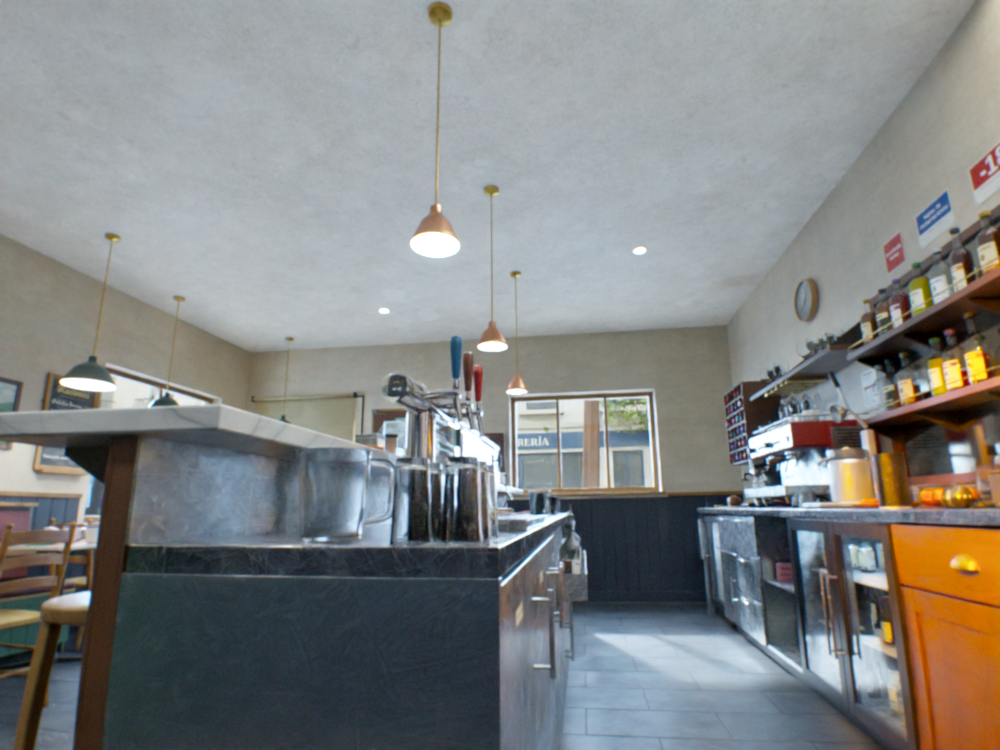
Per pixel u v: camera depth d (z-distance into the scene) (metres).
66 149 2.779
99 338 4.365
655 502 5.393
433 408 1.472
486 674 0.635
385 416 6.029
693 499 5.345
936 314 2.078
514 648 0.765
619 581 5.284
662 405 5.600
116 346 4.528
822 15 2.062
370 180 3.105
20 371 3.712
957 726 1.447
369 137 2.742
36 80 2.314
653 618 4.404
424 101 2.502
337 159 2.912
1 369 3.583
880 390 2.584
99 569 0.738
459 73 2.342
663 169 3.031
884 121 2.647
